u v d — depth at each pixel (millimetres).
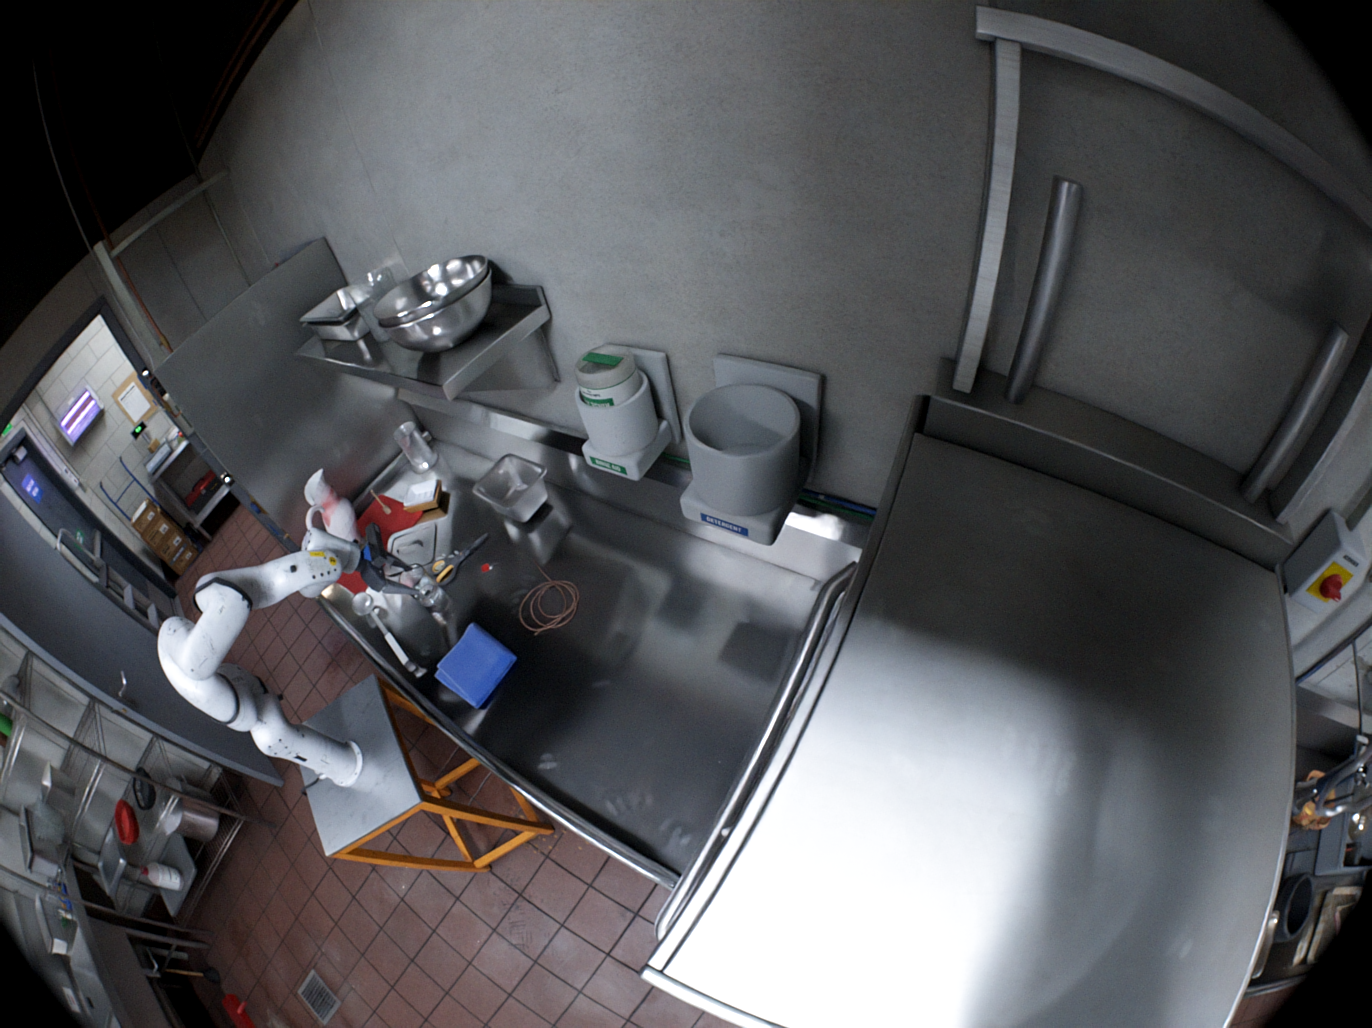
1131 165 253
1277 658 242
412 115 638
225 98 729
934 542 463
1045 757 302
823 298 610
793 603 1055
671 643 1041
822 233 538
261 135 829
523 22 435
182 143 1033
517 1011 1050
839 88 380
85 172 607
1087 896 209
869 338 618
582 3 392
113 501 2229
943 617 410
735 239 607
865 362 651
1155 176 241
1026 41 196
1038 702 335
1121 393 438
